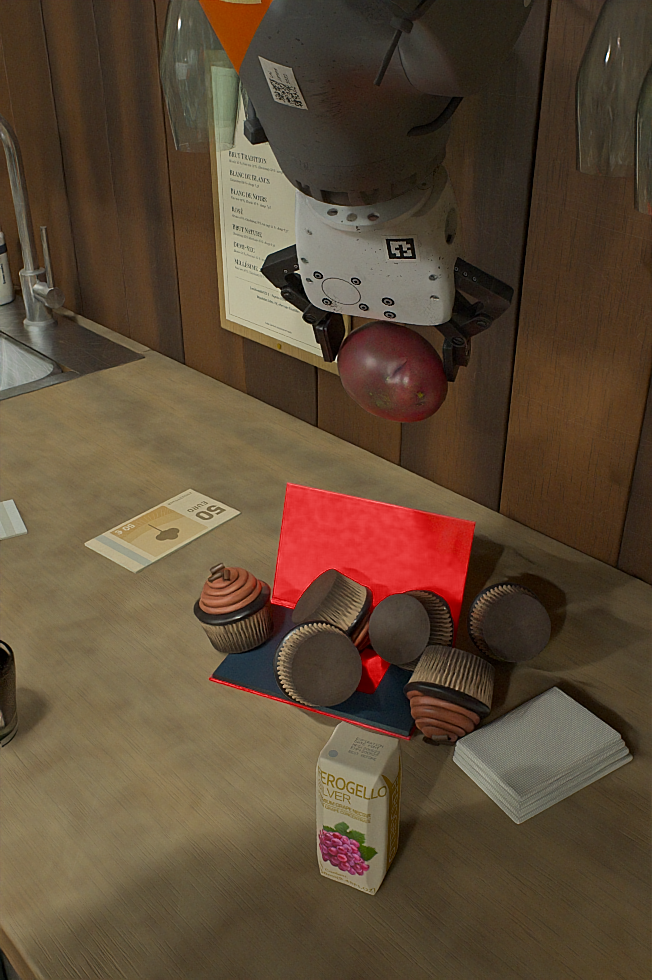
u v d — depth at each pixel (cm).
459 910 56.6
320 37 39.0
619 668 75.7
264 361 119.2
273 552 90.7
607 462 85.4
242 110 104.6
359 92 42.0
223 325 121.8
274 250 108.8
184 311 129.2
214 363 128.1
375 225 52.2
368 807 53.3
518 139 80.7
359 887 57.3
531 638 73.4
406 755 67.6
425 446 102.5
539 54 76.5
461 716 65.8
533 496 93.5
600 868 59.1
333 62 40.0
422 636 70.5
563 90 76.1
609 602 83.4
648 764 66.7
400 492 100.8
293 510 81.7
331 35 38.8
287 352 113.7
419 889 57.9
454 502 98.9
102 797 64.3
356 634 73.8
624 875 58.7
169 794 64.5
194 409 119.6
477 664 66.9
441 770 66.3
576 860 59.7
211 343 126.9
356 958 53.9
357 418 109.5
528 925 55.7
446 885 58.1
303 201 54.6
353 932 55.3
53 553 90.8
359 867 56.0
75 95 131.0
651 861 59.6
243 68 43.9
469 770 65.6
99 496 100.4
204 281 123.2
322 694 68.0
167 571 88.0
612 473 85.4
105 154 130.5
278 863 59.6
